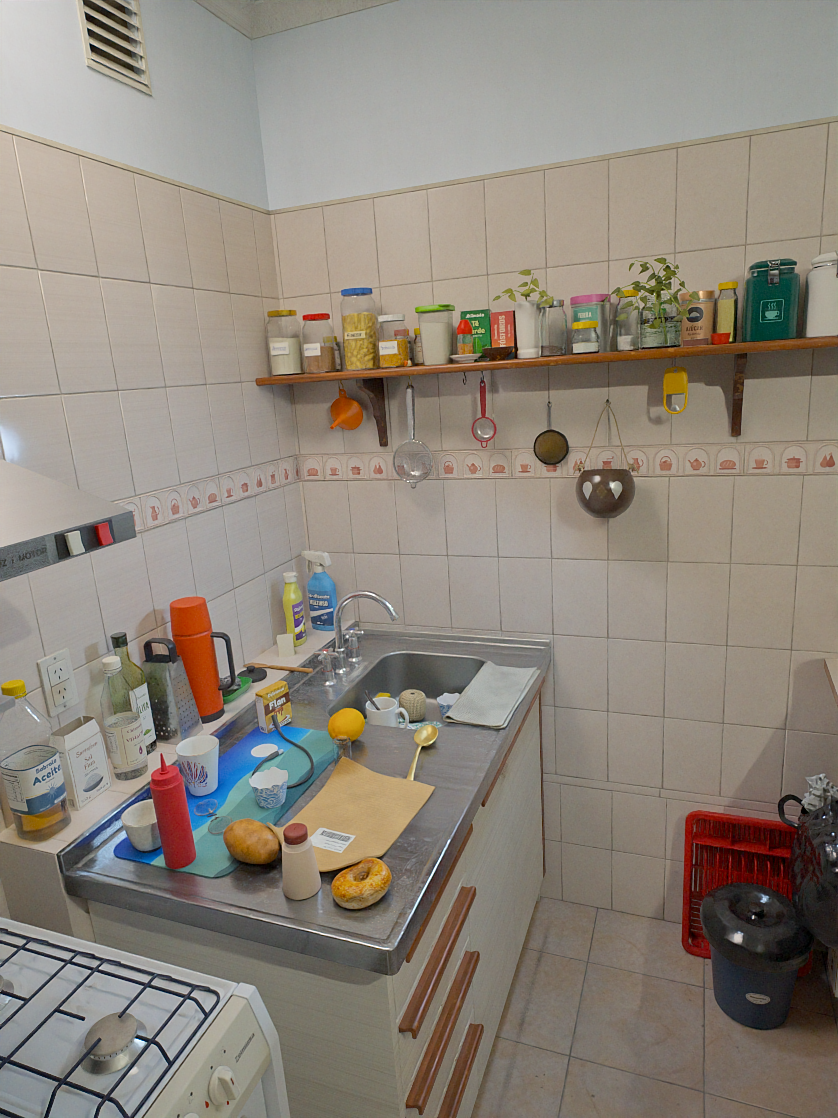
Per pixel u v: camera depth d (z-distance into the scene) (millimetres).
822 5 1520
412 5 1795
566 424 1928
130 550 1597
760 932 1773
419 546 2174
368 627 2307
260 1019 1010
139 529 1618
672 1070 1750
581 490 1834
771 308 1566
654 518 1912
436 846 1259
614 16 1653
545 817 2265
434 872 1191
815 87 1559
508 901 1841
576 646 2082
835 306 1520
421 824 1324
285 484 2184
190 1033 960
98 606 1516
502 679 1898
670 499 1885
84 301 1458
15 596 1330
